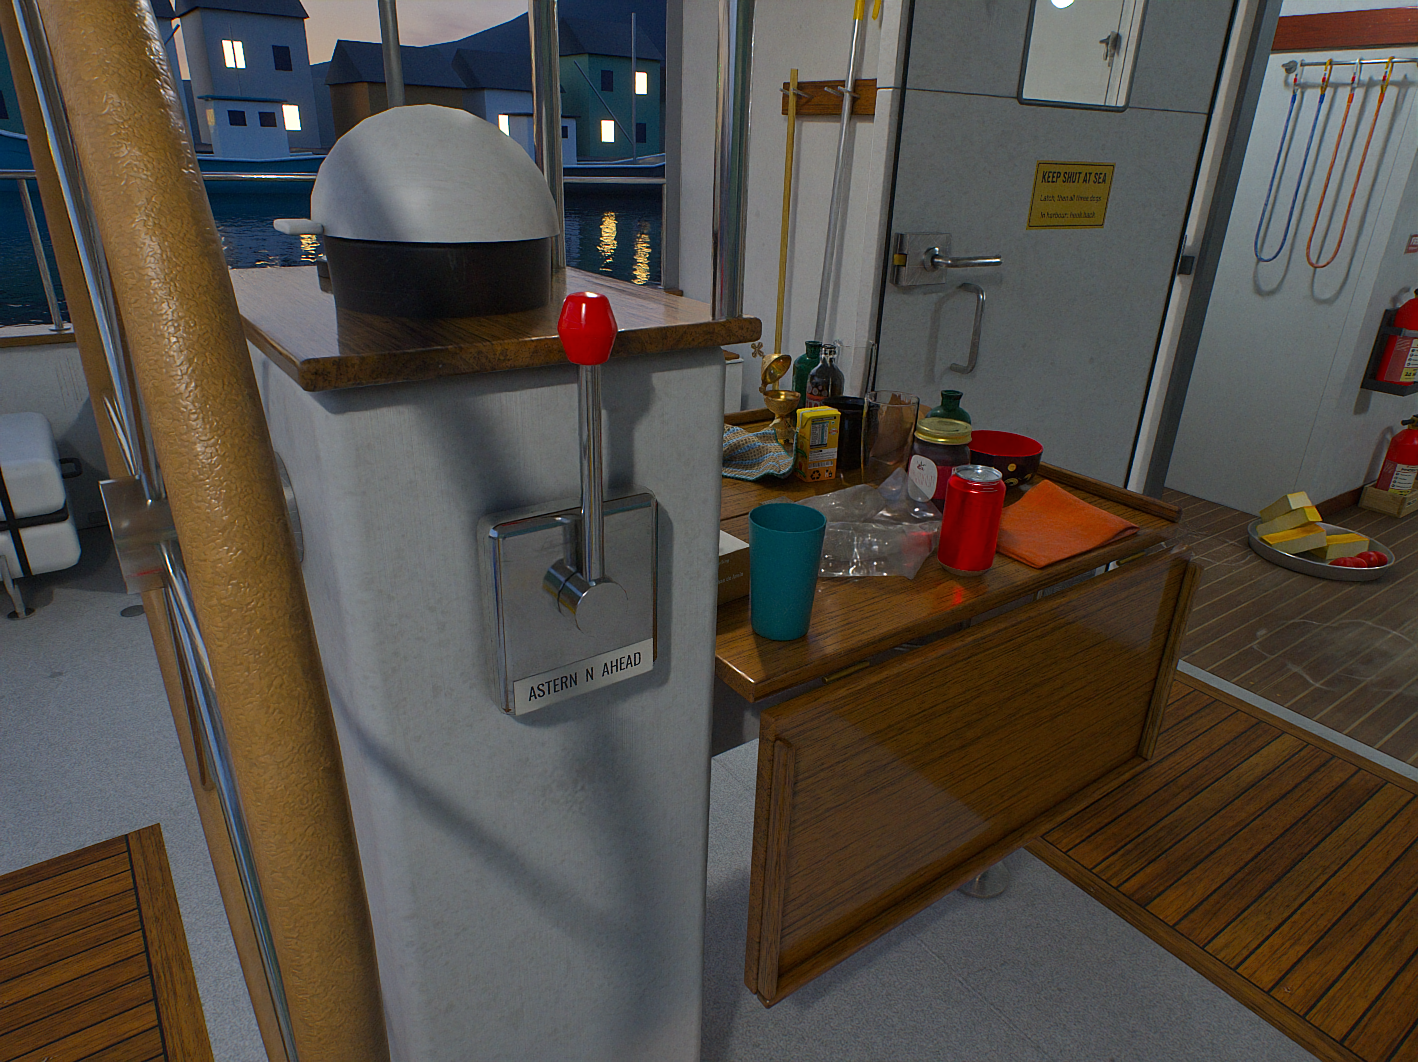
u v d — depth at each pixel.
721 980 1.415
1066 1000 1.404
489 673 0.671
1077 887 1.622
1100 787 1.306
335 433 0.564
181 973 1.390
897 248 1.647
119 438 0.825
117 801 1.737
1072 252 1.909
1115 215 1.937
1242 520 3.319
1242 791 1.885
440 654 0.658
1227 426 3.384
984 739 1.085
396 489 0.596
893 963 1.456
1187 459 3.533
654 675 0.792
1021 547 1.141
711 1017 1.354
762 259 3.408
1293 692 2.248
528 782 0.749
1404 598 2.764
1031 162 1.758
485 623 0.654
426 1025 0.777
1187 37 1.856
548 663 0.675
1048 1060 1.310
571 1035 0.893
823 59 2.951
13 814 1.694
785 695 1.099
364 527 0.592
